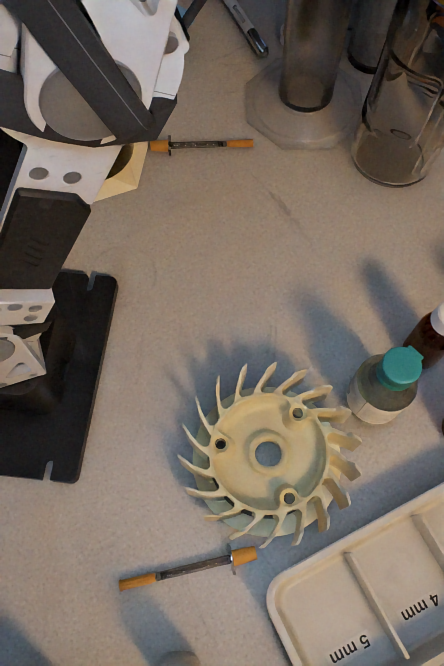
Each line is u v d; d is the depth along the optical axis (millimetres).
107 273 511
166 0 177
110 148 241
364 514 431
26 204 250
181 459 397
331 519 430
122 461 447
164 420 460
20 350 358
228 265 514
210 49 615
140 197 542
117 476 443
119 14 176
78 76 187
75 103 199
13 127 203
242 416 433
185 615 406
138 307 498
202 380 472
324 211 535
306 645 396
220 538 425
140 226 530
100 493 438
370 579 411
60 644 400
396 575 412
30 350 369
